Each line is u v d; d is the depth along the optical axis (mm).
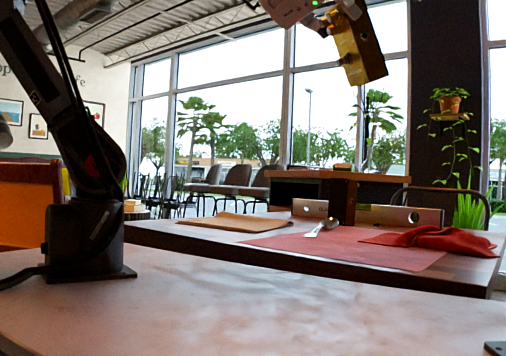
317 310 352
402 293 413
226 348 262
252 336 286
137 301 352
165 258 549
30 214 2421
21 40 387
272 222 906
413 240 672
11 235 2487
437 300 386
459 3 3246
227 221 927
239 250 623
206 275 465
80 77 6410
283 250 598
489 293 461
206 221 900
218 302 364
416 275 455
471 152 3224
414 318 331
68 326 278
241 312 339
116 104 6967
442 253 608
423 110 3516
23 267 437
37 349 234
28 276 368
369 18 503
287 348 266
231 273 482
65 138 391
